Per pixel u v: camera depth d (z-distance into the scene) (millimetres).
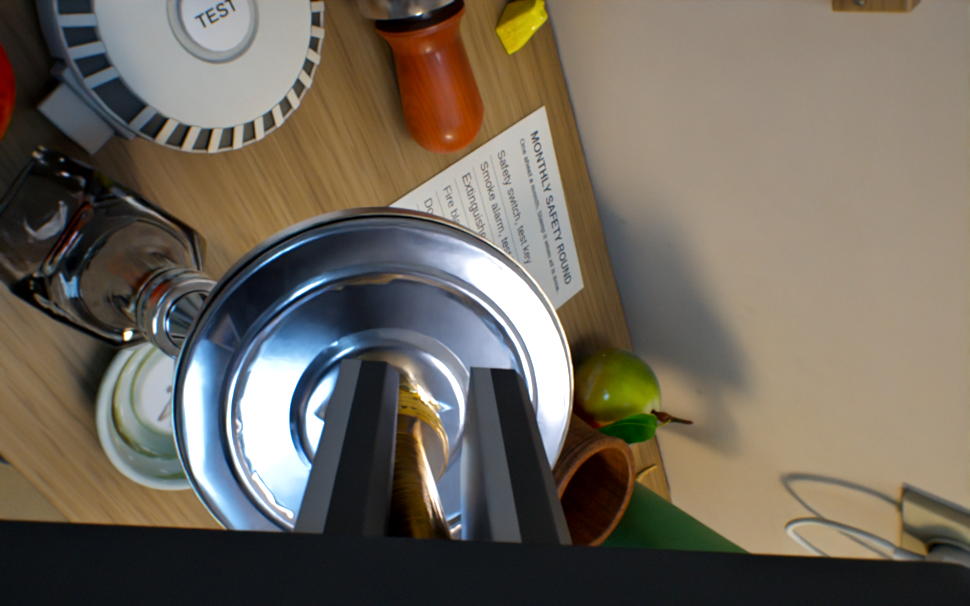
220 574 58
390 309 154
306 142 417
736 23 426
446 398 160
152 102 320
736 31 429
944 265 427
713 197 518
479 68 478
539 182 540
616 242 622
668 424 740
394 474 128
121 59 308
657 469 764
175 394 156
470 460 114
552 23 524
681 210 547
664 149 522
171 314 243
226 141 354
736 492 729
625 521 576
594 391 576
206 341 149
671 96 490
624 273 641
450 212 496
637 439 562
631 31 480
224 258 406
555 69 520
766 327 560
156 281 249
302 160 418
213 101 336
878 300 474
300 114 410
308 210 430
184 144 340
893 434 536
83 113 328
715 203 520
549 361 165
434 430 143
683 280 593
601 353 596
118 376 371
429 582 59
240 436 156
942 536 548
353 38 417
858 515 619
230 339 150
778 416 613
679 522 574
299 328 152
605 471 558
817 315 517
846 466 592
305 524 81
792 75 421
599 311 629
